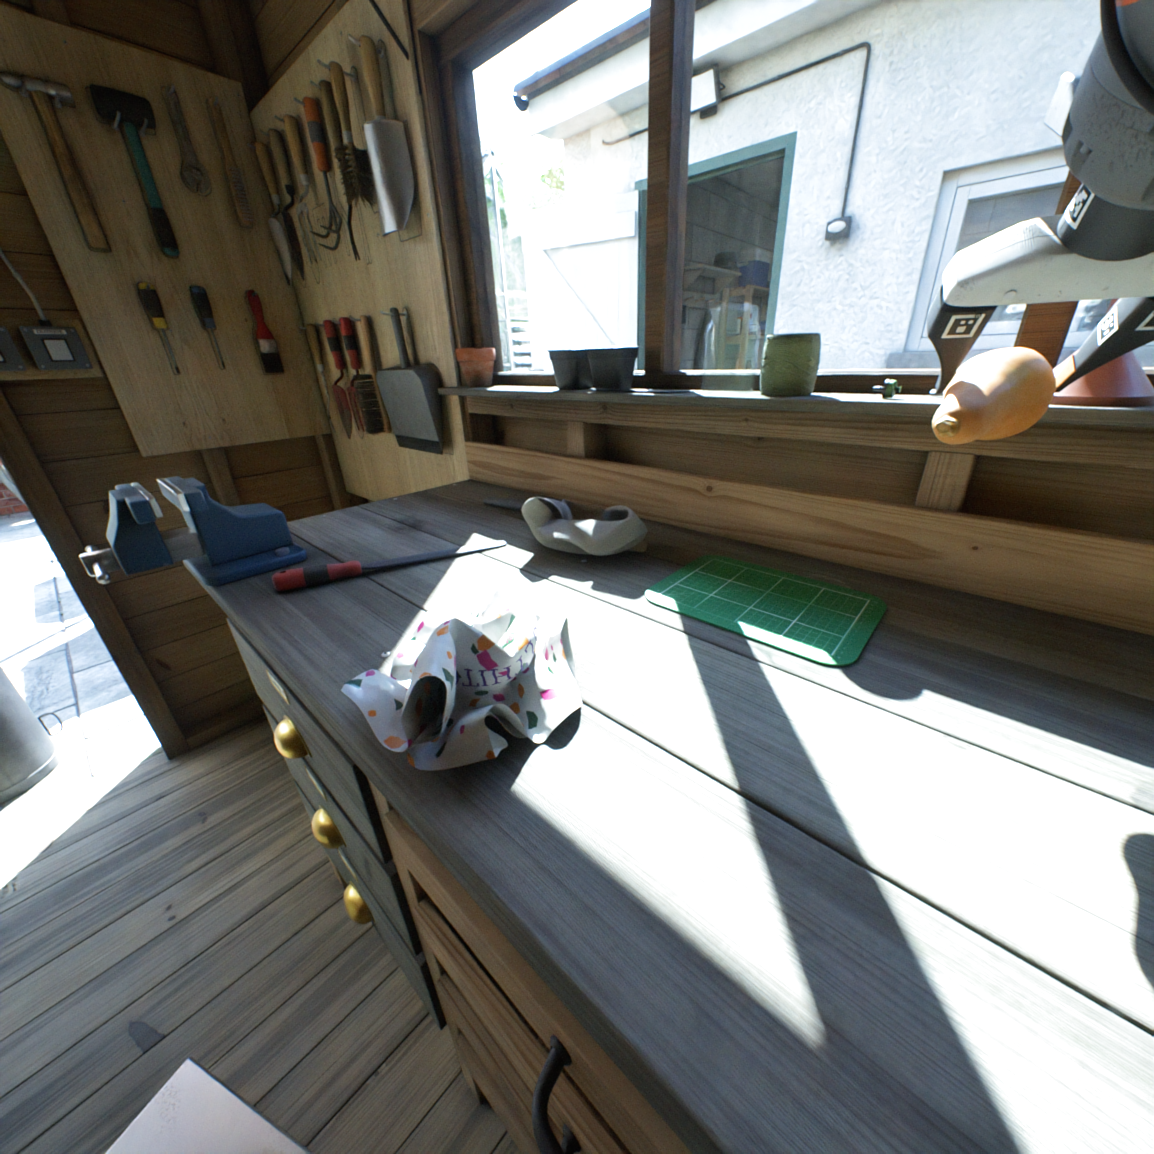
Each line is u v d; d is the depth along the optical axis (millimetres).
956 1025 201
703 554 683
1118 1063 189
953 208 1757
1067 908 242
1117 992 210
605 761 338
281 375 1492
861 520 601
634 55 2088
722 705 388
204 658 1599
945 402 335
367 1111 803
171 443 1337
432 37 852
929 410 473
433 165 913
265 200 1356
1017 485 556
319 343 1454
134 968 1005
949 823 287
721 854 273
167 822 1330
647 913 245
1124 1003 206
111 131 1116
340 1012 927
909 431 551
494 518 866
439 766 317
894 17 1668
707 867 266
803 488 721
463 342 1049
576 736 361
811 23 1776
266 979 980
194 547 646
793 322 2199
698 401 634
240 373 1413
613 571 637
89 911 1114
